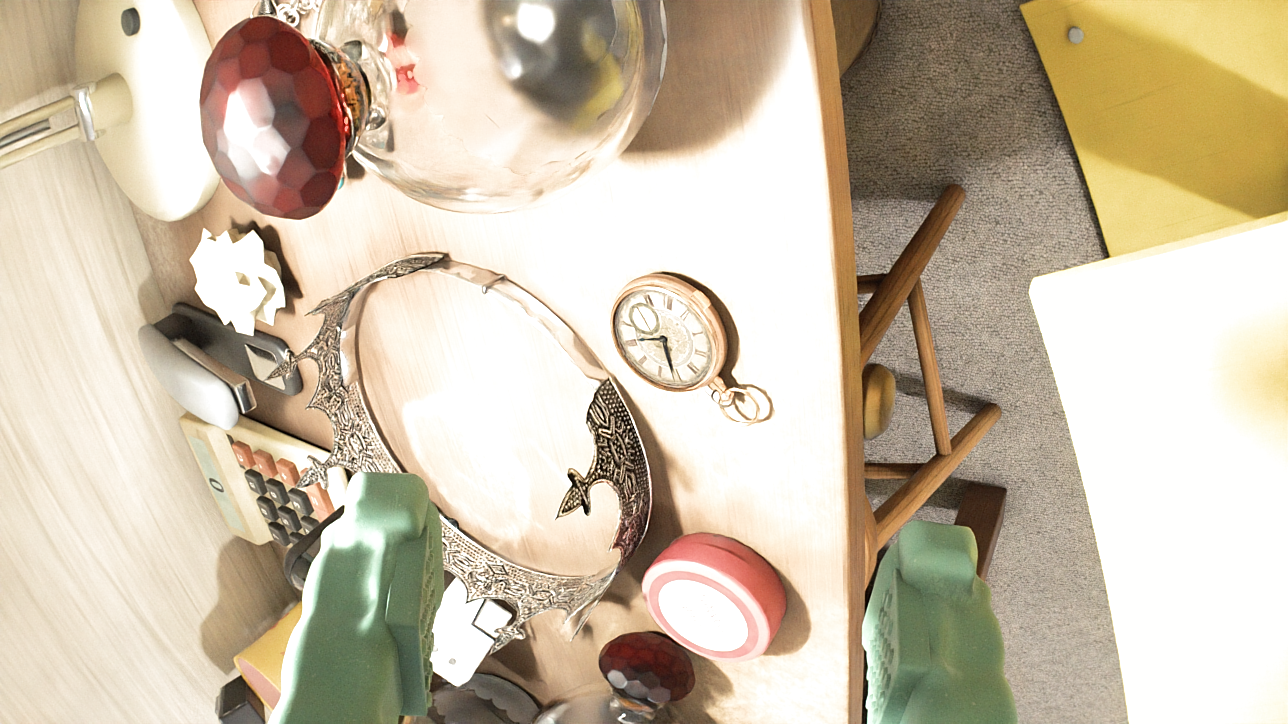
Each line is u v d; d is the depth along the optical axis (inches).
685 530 13.84
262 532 22.45
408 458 17.37
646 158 10.82
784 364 11.23
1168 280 9.73
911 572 5.60
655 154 10.72
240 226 16.89
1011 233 36.69
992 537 39.84
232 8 13.78
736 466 12.56
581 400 13.63
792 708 14.82
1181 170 30.37
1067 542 42.38
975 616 5.33
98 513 20.21
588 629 16.97
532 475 15.30
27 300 17.92
